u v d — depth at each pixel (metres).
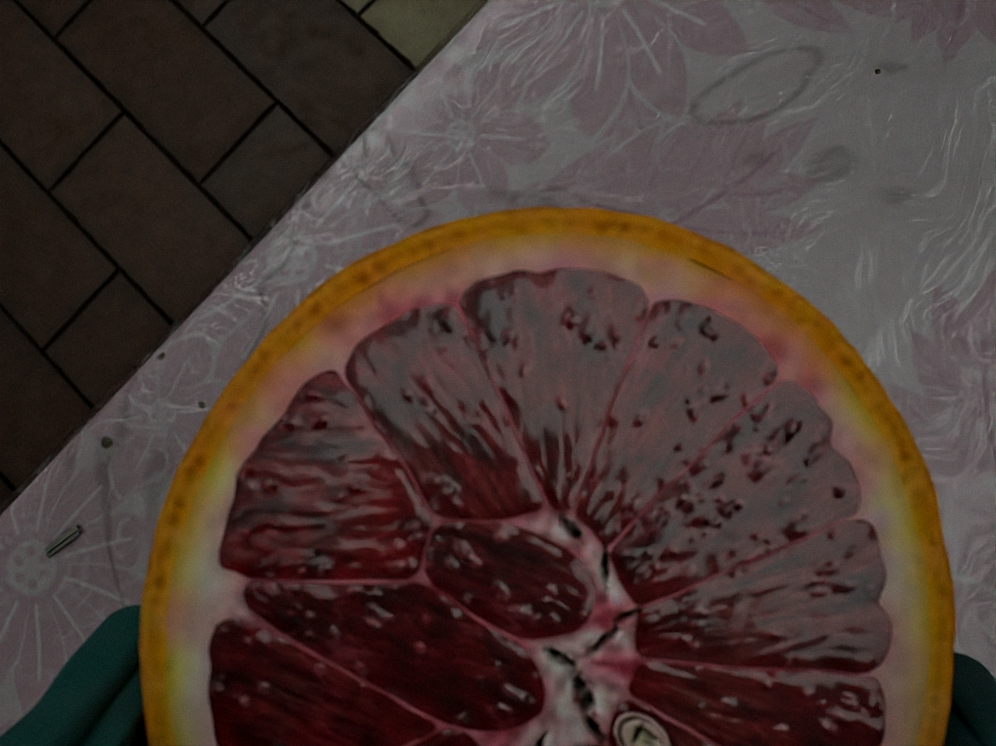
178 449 0.335
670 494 0.093
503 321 0.092
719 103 0.318
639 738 0.092
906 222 0.305
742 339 0.092
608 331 0.092
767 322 0.092
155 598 0.092
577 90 0.325
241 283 0.337
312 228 0.335
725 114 0.317
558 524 0.092
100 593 0.334
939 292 0.302
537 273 0.092
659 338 0.092
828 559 0.093
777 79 0.316
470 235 0.092
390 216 0.331
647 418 0.092
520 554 0.092
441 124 0.332
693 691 0.093
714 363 0.092
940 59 0.309
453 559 0.092
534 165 0.325
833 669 0.093
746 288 0.092
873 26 0.313
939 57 0.309
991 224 0.301
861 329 0.304
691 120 0.319
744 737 0.093
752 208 0.313
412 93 0.335
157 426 0.337
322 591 0.092
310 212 0.336
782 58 0.316
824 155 0.311
